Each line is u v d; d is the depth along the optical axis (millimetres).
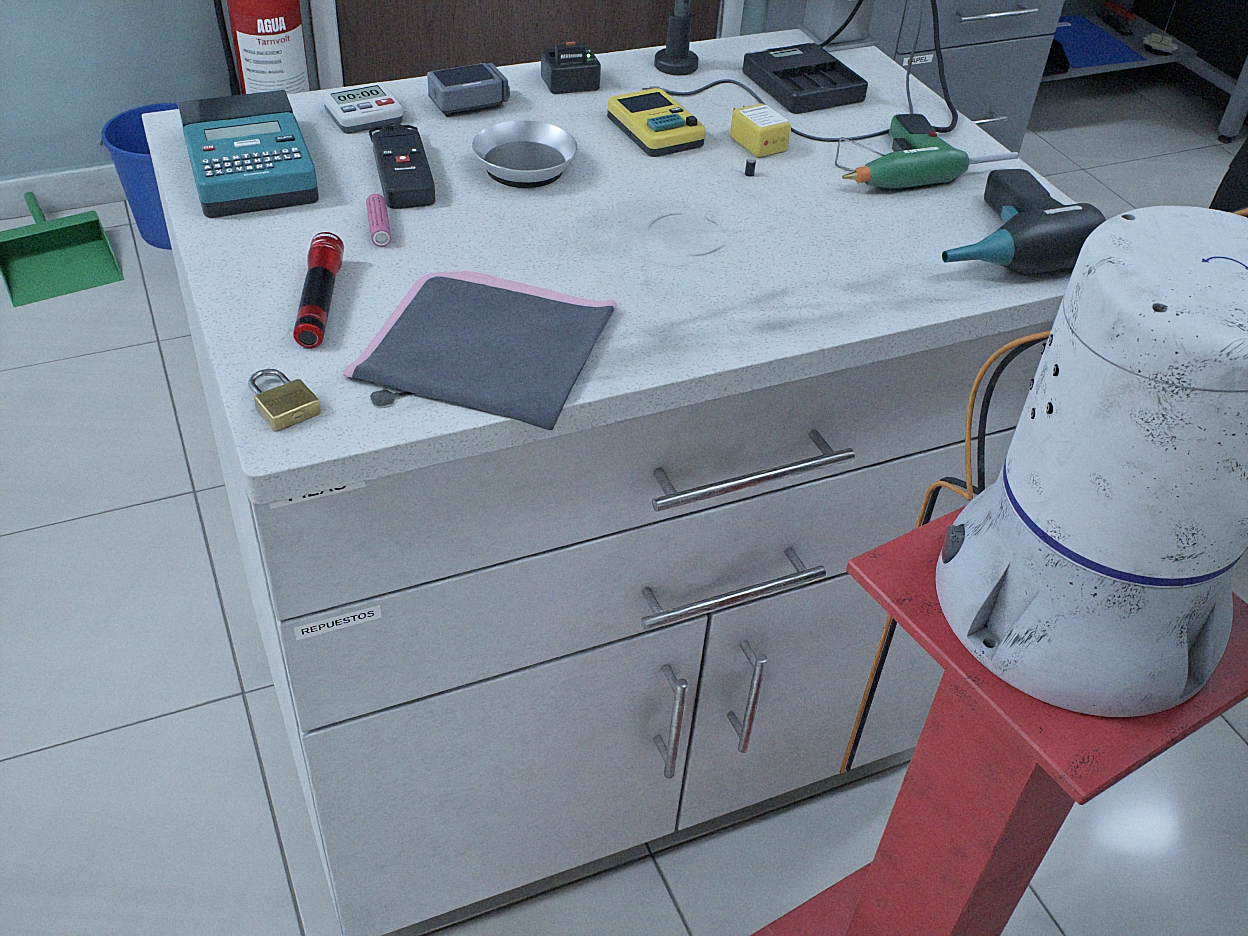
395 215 1159
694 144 1282
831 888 1597
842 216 1202
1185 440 670
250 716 1763
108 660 1820
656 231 1163
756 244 1156
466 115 1315
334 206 1165
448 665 1161
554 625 1185
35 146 2612
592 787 1412
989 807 959
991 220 1212
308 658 1076
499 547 1080
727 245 1151
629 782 1438
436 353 997
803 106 1354
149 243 2628
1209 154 3213
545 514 1076
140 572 1950
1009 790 929
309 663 1081
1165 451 679
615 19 2961
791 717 1490
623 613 1216
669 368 1008
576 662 1239
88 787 1661
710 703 1394
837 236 1174
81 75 2555
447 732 1230
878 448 1205
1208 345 634
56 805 1638
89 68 2553
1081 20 3415
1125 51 3274
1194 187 3076
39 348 2354
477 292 1065
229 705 1772
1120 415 683
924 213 1215
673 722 1310
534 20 2880
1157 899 1623
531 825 1414
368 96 1298
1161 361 650
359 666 1111
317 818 1268
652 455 1081
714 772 1504
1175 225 715
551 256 1122
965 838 1001
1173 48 3264
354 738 1177
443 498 1014
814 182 1248
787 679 1427
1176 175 3117
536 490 1052
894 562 896
